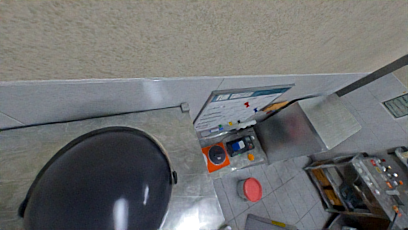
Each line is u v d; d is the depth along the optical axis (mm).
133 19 241
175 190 432
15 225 290
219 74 489
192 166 484
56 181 195
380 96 2141
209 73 463
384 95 2105
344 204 2374
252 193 1994
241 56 442
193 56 369
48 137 372
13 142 343
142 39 278
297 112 1279
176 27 281
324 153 2942
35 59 243
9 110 316
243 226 1969
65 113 390
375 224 2435
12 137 346
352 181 2612
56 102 343
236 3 280
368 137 2329
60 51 245
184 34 301
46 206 181
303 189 2688
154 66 352
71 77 298
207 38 332
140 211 218
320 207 2652
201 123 904
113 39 259
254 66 525
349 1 391
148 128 484
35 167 338
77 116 420
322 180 2686
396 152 1932
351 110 2458
